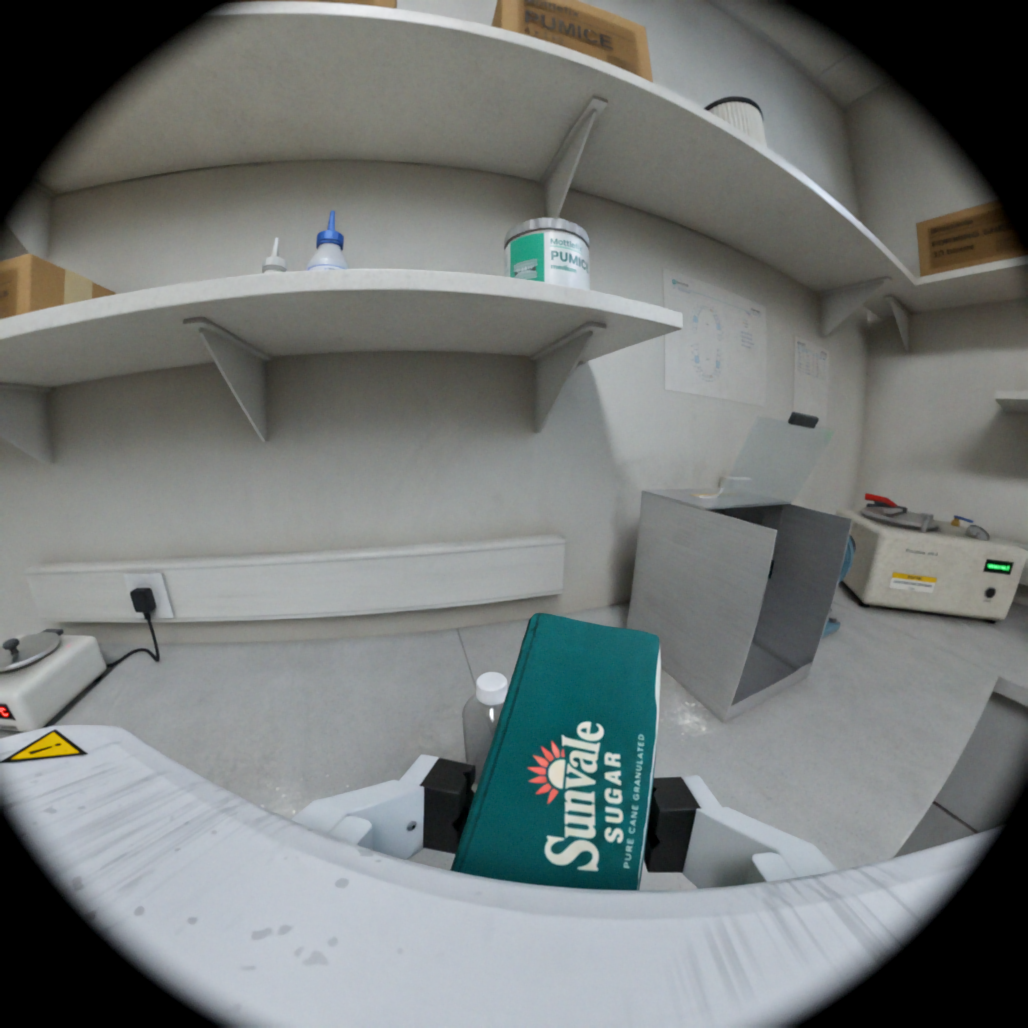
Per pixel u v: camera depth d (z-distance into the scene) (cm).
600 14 26.9
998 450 54.7
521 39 23.5
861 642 50.2
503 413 59.8
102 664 37.1
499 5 25.3
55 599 38.2
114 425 40.6
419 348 51.4
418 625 64.0
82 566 39.9
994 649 37.7
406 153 42.1
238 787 27.4
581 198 54.0
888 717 32.2
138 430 42.3
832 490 95.0
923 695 33.7
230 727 35.3
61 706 27.8
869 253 50.3
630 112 32.9
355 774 32.2
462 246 51.2
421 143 40.1
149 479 44.5
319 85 26.5
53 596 38.0
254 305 26.9
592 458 66.3
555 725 7.6
